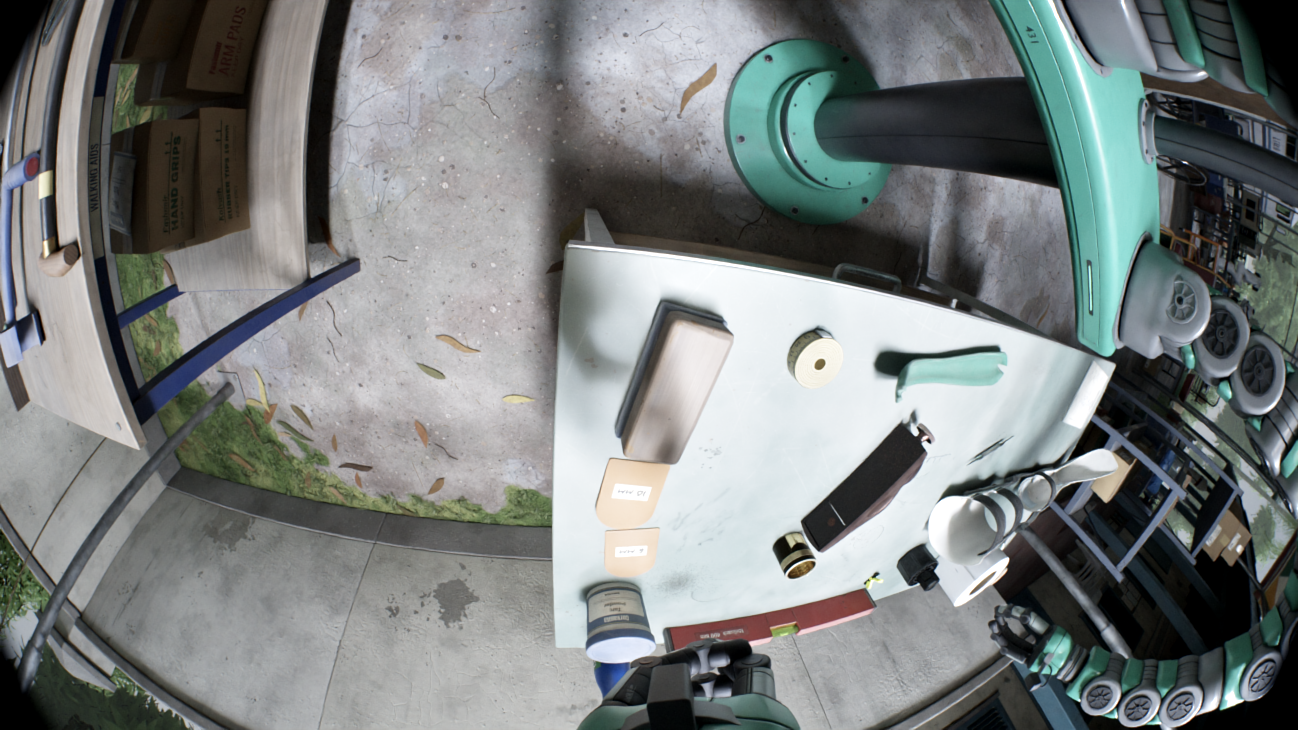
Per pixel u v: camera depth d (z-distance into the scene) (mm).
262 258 645
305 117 534
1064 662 242
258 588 812
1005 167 375
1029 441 521
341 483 1223
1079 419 555
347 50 619
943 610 1168
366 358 1030
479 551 1272
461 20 660
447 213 895
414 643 891
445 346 1060
